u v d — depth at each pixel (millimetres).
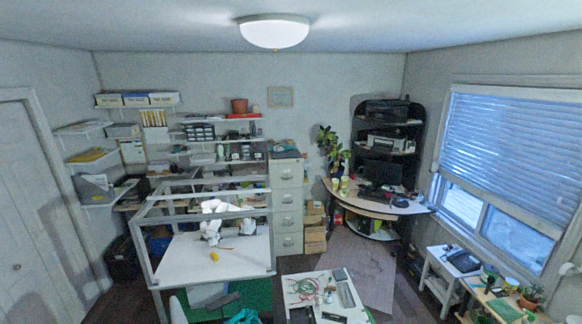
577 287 1543
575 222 1527
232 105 2830
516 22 1221
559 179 1613
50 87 2043
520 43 1785
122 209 2745
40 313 1863
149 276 1744
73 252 2212
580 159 1511
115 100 2549
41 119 1928
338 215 3666
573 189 1539
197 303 2112
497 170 2068
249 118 2825
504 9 951
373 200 2868
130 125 2765
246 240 2279
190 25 1204
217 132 3076
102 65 2627
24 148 1818
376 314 2316
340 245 3248
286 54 2886
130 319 2279
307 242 3045
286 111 3125
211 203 2103
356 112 3194
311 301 1679
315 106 3162
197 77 2817
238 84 2917
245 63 2849
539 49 1672
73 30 1367
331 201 3381
